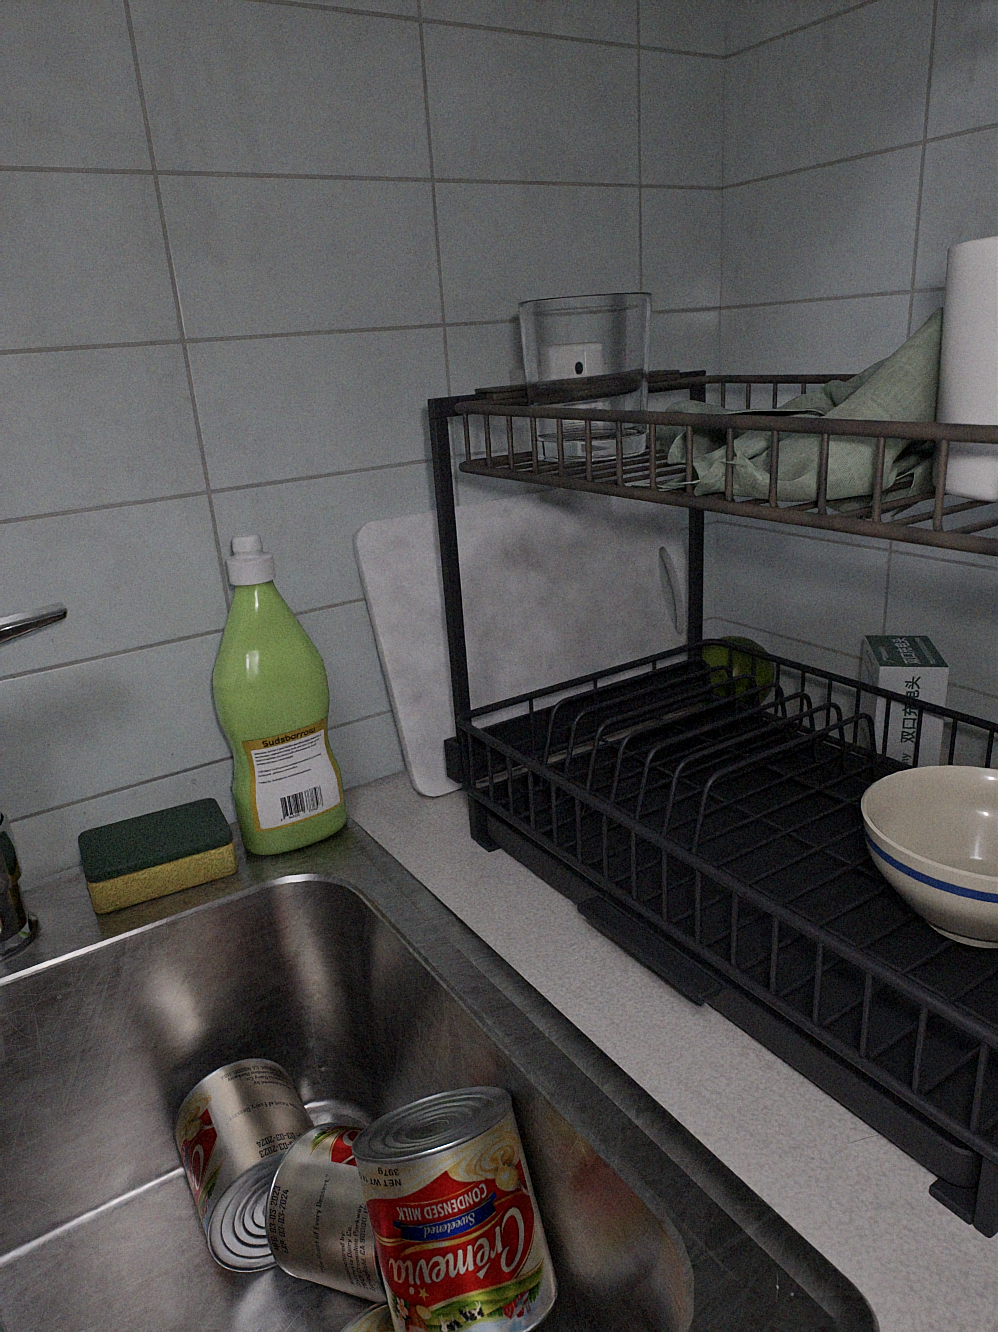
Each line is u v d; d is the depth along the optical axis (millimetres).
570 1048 455
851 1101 401
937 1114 354
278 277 629
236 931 612
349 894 612
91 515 603
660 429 577
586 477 498
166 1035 599
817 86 715
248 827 641
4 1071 548
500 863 625
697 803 669
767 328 809
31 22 521
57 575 601
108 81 547
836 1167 386
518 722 686
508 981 504
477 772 658
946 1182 370
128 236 574
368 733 759
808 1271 340
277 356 642
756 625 903
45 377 569
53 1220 582
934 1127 392
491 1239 411
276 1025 642
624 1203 390
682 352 837
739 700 795
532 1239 425
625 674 812
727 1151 397
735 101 781
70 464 588
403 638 709
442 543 604
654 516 839
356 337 669
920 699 639
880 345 722
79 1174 586
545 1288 423
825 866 582
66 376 575
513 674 756
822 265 748
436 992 521
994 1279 337
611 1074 437
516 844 609
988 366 340
